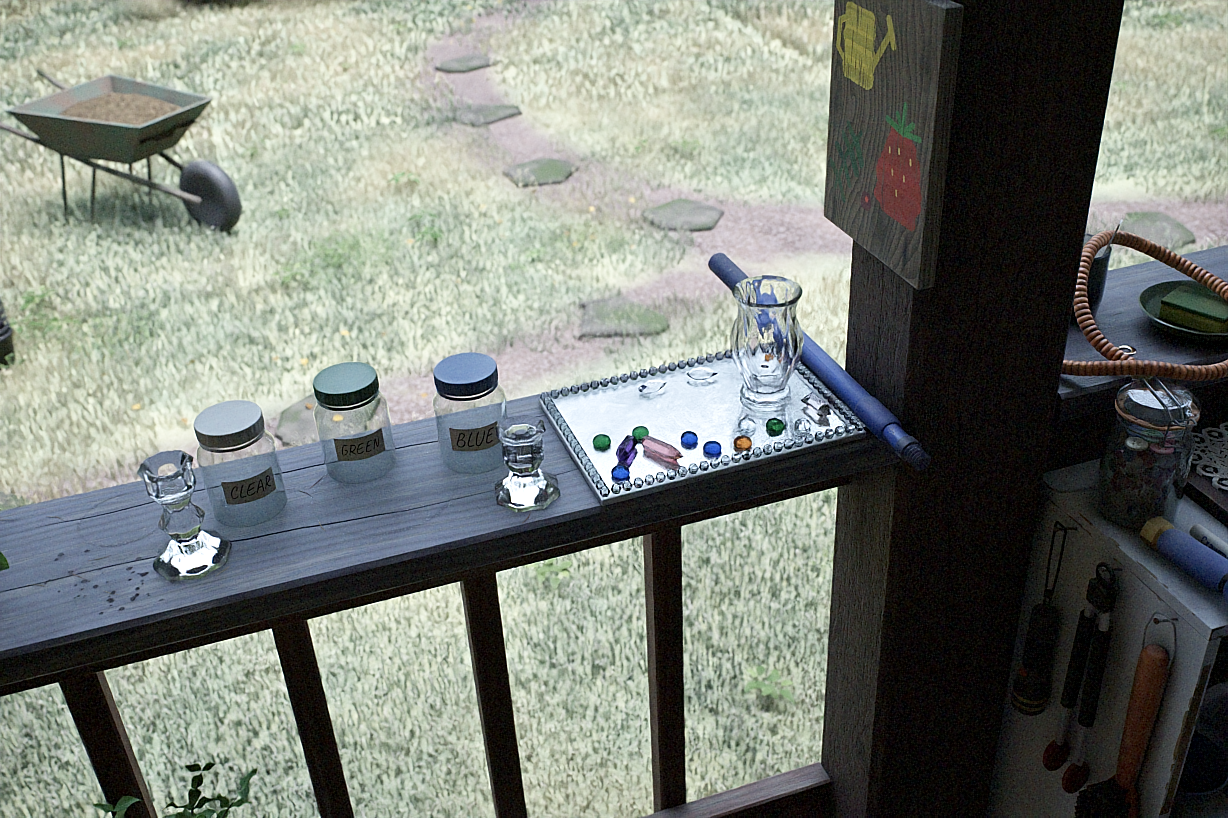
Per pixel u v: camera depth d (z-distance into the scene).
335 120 7.618
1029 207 1.150
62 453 4.425
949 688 1.480
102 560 1.145
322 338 5.110
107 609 1.085
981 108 1.078
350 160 6.927
